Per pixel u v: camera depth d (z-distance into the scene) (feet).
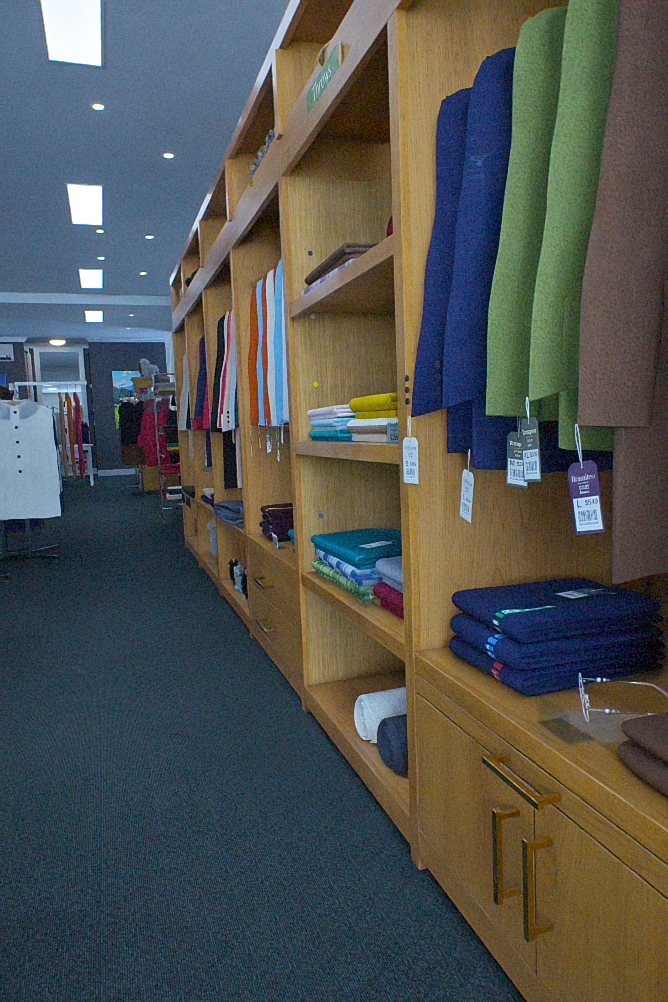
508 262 3.579
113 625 11.478
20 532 19.152
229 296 12.780
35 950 4.315
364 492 7.680
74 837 5.492
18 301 34.569
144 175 19.455
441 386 4.459
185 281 14.788
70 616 12.156
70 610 12.572
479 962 4.078
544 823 3.405
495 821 3.565
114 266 29.877
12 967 4.187
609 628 4.068
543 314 3.162
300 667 7.746
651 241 2.854
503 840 3.791
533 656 3.952
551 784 3.325
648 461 2.958
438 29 4.437
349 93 6.326
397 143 4.438
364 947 4.225
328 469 7.529
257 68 13.924
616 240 2.814
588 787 3.061
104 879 4.963
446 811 4.446
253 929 4.411
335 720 6.738
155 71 13.904
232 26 12.458
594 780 3.019
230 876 4.937
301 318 7.294
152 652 9.993
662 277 2.888
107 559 17.523
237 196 9.829
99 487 41.254
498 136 3.886
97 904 4.705
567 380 3.214
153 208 22.335
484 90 3.867
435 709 4.494
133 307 36.955
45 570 16.404
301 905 4.612
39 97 14.811
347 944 4.254
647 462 2.957
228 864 5.072
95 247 26.743
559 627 4.002
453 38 4.472
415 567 4.707
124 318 43.475
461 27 4.482
